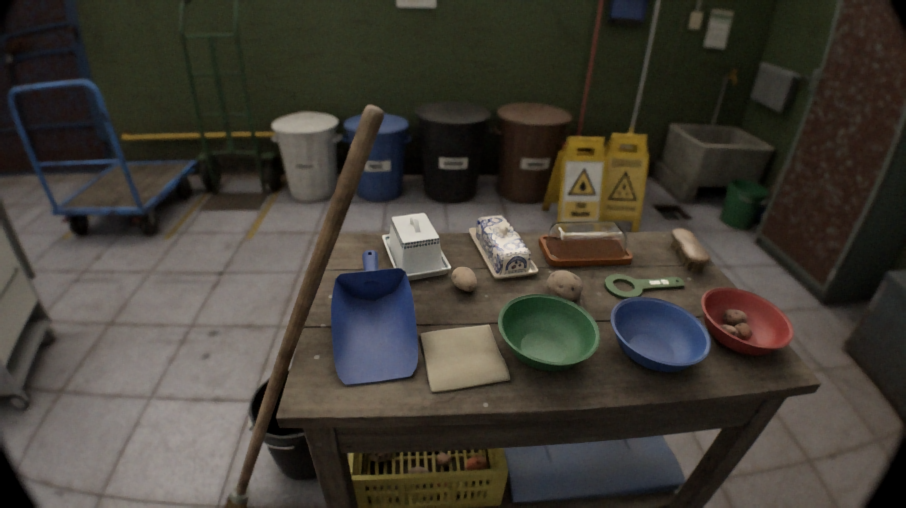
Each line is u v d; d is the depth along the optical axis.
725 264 2.420
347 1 2.675
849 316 2.027
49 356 1.618
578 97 3.102
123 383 1.551
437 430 0.700
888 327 1.577
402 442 0.712
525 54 2.923
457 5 2.734
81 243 2.355
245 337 1.810
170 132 3.019
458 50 2.882
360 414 0.625
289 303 2.011
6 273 1.401
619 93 3.104
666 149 3.267
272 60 2.827
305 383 0.668
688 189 3.024
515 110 2.792
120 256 2.265
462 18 2.778
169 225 2.567
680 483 1.058
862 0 1.711
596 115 3.182
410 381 0.681
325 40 2.789
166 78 2.820
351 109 3.041
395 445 0.716
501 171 2.992
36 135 2.948
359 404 0.640
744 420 0.768
